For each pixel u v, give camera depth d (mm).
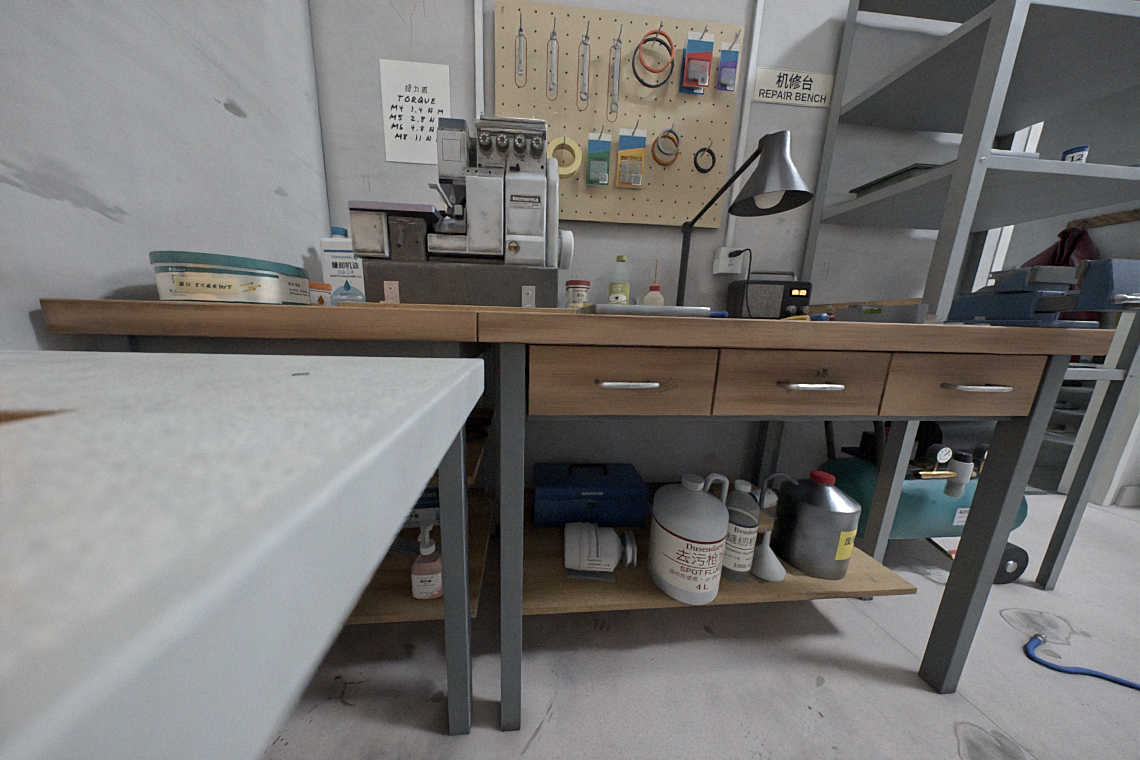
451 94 941
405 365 291
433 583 669
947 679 668
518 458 491
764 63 995
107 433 106
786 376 504
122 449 94
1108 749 593
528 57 921
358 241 500
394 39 904
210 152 606
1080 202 862
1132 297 431
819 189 1053
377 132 945
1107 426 861
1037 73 811
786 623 832
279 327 408
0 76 362
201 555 53
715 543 653
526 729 600
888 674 714
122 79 472
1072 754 585
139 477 78
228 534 59
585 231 1047
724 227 1082
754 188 611
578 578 743
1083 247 2306
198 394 162
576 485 923
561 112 955
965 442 952
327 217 969
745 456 1262
